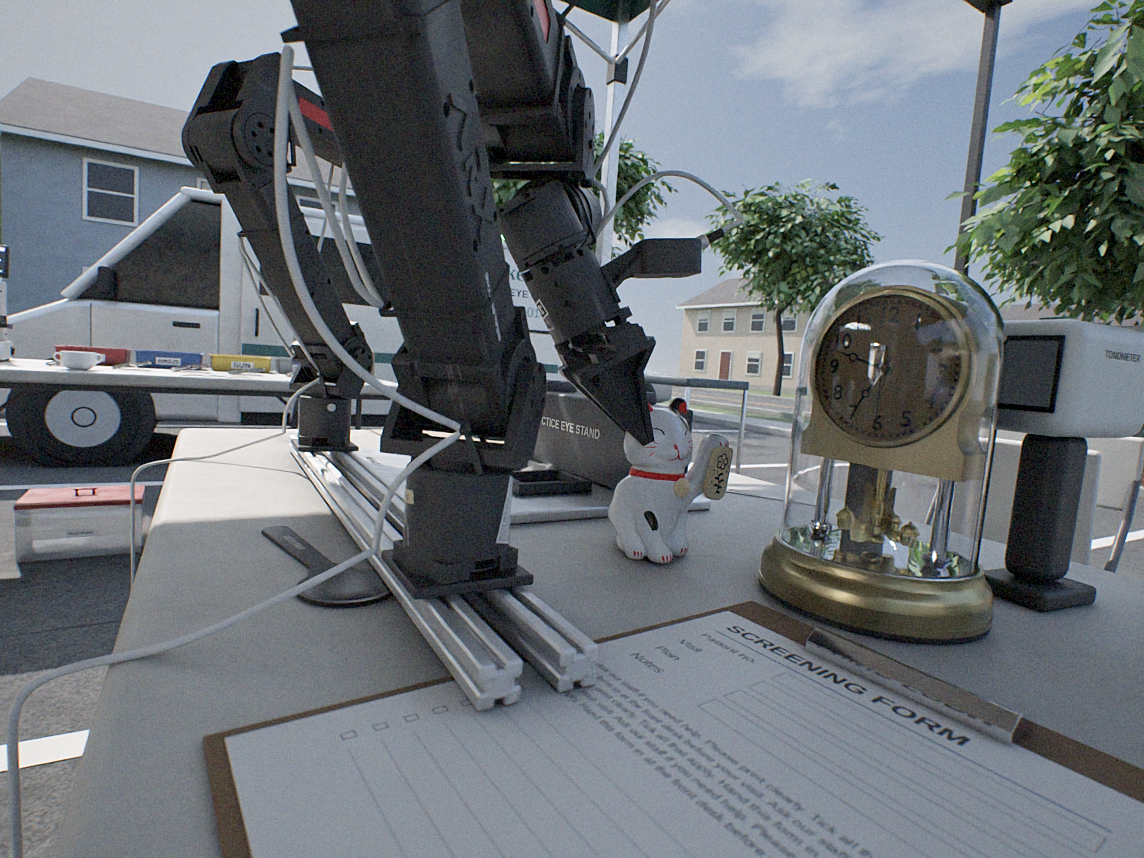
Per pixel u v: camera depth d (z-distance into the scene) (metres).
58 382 2.093
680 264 0.460
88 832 0.187
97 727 0.240
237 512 0.545
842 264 25.696
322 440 0.766
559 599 0.400
